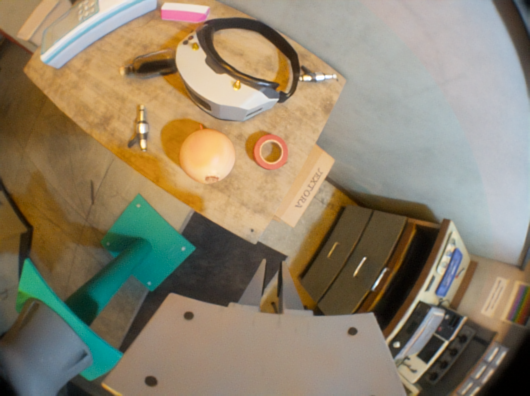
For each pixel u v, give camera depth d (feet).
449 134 0.811
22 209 2.616
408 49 0.617
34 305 0.581
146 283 3.129
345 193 3.703
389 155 1.573
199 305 0.324
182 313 0.295
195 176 0.774
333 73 1.107
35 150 2.754
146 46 0.931
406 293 1.812
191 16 0.936
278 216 2.030
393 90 0.930
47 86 0.803
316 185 2.102
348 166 2.451
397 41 0.626
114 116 0.904
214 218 0.982
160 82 0.947
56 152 2.889
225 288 3.403
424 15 0.395
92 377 0.649
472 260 1.521
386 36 0.648
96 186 3.066
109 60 0.892
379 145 1.558
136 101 0.925
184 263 3.300
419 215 2.155
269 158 1.030
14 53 2.324
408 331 1.099
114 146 0.904
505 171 0.482
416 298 1.246
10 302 1.419
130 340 3.000
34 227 2.691
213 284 3.373
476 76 0.383
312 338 0.246
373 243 2.359
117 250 3.060
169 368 0.169
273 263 3.554
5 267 1.517
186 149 0.745
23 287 0.612
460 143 0.770
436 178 1.263
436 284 1.317
